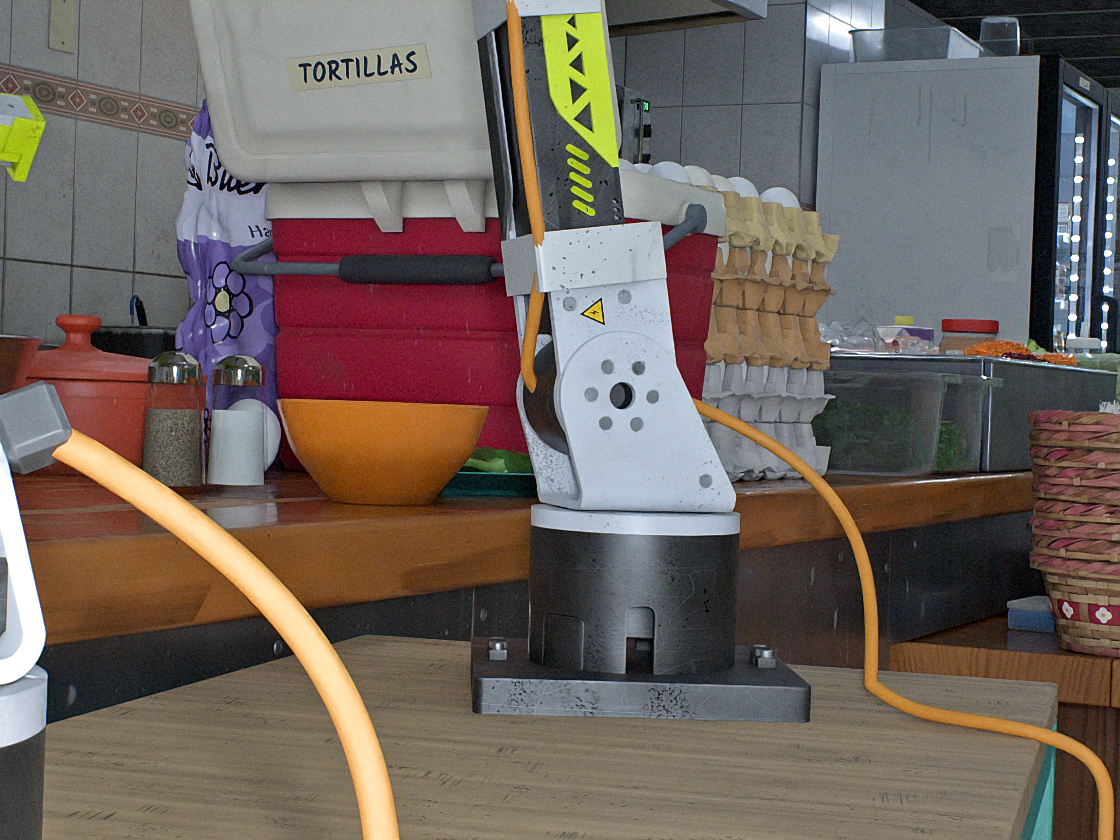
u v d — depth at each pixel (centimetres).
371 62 151.1
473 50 147.1
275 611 34.6
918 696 96.7
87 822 63.0
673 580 89.8
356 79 152.2
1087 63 1058.5
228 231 173.3
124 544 92.9
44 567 88.2
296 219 164.2
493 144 94.4
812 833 65.2
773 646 173.4
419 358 159.7
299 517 110.7
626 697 87.1
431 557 116.9
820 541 182.5
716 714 87.4
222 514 110.8
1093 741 231.0
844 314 634.7
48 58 419.2
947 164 620.5
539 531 92.2
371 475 123.3
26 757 34.1
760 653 93.5
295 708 86.4
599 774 74.0
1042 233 607.8
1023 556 245.6
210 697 88.6
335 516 112.6
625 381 90.3
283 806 66.4
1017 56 611.1
